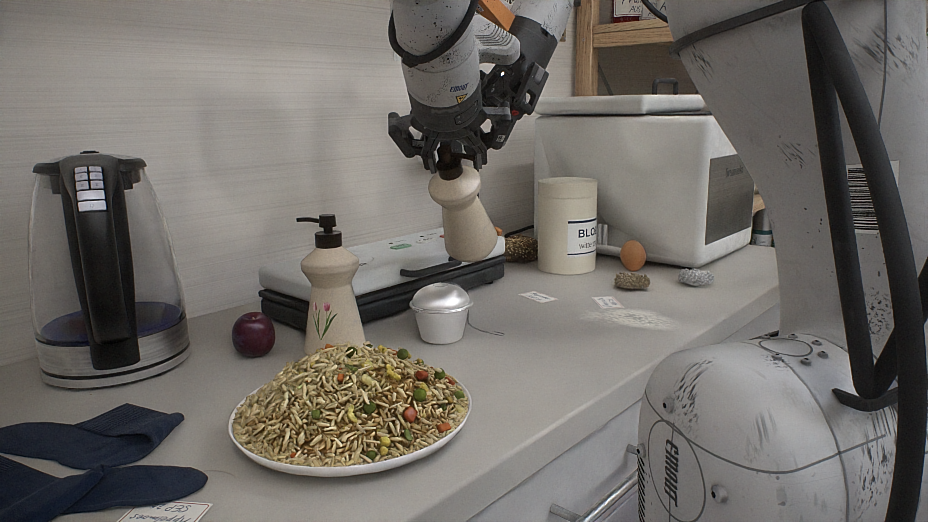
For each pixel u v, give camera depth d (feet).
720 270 3.861
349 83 3.696
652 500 0.910
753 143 0.863
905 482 0.607
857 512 0.737
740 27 0.771
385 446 1.739
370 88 3.811
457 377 2.414
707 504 0.784
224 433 2.029
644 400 0.928
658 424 0.869
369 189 3.906
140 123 2.895
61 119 2.666
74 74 2.679
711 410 0.776
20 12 2.516
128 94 2.842
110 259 2.117
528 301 3.326
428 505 1.649
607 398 2.276
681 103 4.143
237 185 3.276
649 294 3.407
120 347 2.328
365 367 1.895
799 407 0.755
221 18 3.101
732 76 0.815
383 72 3.866
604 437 2.455
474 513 1.790
